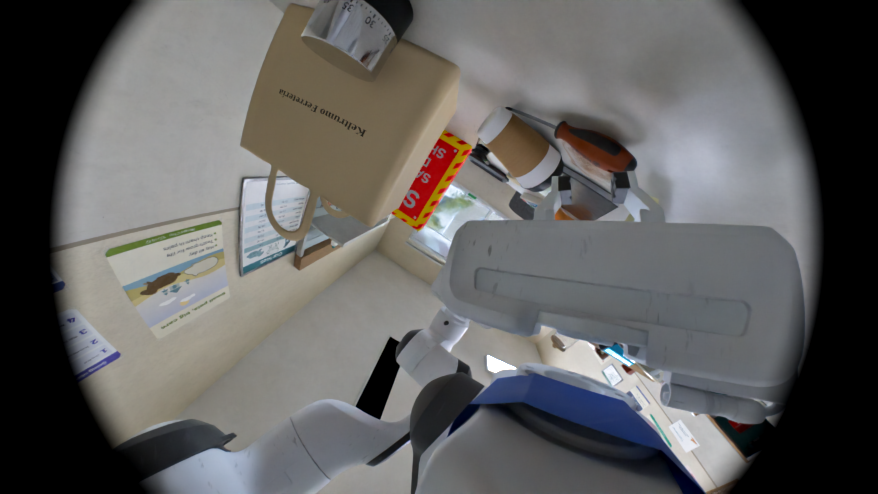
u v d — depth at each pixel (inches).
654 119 2.51
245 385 34.06
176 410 16.97
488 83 5.97
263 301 40.98
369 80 5.18
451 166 19.70
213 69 9.86
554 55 3.03
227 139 16.05
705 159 2.05
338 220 51.99
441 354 13.06
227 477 2.32
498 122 6.53
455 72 5.92
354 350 67.52
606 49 2.06
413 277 139.58
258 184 24.63
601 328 2.18
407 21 3.85
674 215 4.30
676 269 1.98
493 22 3.03
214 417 22.89
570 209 13.98
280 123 6.85
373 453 6.39
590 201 9.11
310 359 53.83
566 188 4.39
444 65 5.78
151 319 12.45
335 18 2.82
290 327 58.46
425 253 135.39
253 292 35.61
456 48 4.78
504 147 7.09
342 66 4.71
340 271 92.89
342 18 2.87
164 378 14.70
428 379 11.68
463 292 4.48
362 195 8.09
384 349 73.55
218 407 25.20
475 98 7.87
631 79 2.21
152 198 10.06
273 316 49.03
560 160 6.98
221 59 9.91
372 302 96.33
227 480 2.24
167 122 8.62
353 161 7.51
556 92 4.21
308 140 7.18
